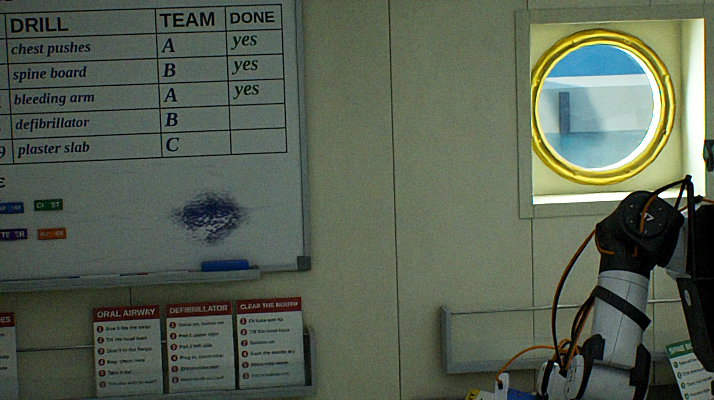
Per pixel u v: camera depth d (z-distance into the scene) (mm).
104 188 3496
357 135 3569
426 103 3580
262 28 3499
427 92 3578
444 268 3629
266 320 3562
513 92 3602
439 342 3648
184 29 3478
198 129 3507
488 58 3586
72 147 3477
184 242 3532
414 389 3653
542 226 3646
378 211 3595
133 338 3527
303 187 3547
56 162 3477
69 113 3468
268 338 3563
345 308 3611
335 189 3577
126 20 3461
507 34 3585
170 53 3481
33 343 3532
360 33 3544
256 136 3525
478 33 3577
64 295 3528
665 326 3711
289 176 3544
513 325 3665
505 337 3666
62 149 3475
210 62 3494
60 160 3477
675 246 2767
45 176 3477
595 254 3670
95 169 3489
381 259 3608
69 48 3452
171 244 3529
